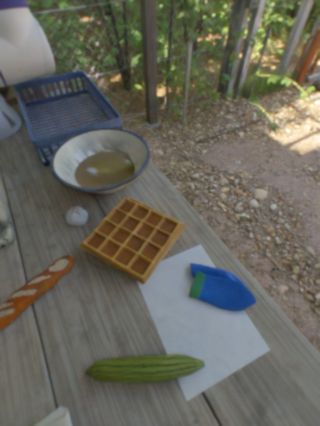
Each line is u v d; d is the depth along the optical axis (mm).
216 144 2220
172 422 347
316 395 366
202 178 1922
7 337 419
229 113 2580
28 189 648
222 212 1705
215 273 476
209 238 546
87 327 428
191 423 346
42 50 722
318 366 390
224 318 436
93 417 351
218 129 2392
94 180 622
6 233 521
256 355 399
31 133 719
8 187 653
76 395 367
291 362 393
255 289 471
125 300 458
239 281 472
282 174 1950
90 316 440
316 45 2539
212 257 516
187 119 2471
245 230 1618
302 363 392
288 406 358
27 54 706
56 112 905
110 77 2911
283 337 417
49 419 345
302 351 403
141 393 369
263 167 2006
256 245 1539
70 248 531
